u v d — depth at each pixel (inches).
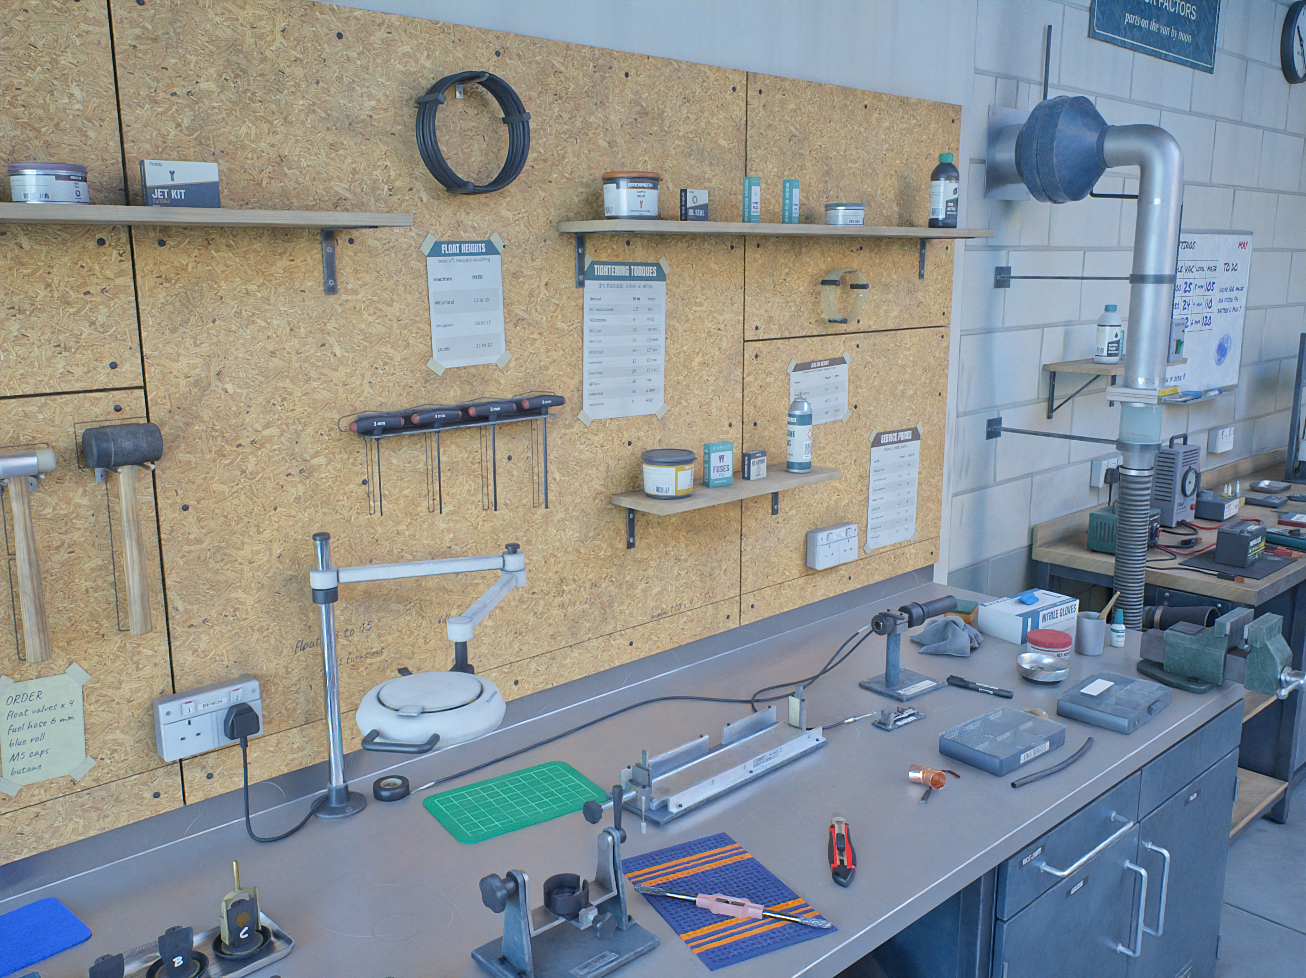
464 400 76.16
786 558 102.32
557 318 80.52
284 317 66.69
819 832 68.32
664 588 92.06
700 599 95.23
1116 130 110.23
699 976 54.66
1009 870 71.74
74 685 61.56
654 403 88.15
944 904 75.74
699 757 77.68
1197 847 94.98
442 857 65.64
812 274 98.96
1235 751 98.00
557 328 80.65
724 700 88.50
